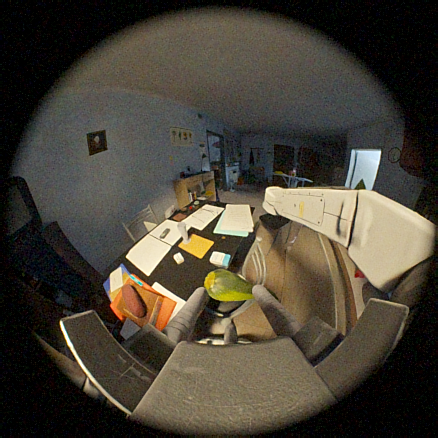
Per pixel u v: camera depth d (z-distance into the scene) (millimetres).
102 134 353
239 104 1224
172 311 260
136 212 1133
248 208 887
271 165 4070
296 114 1076
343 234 61
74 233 352
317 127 1198
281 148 3354
